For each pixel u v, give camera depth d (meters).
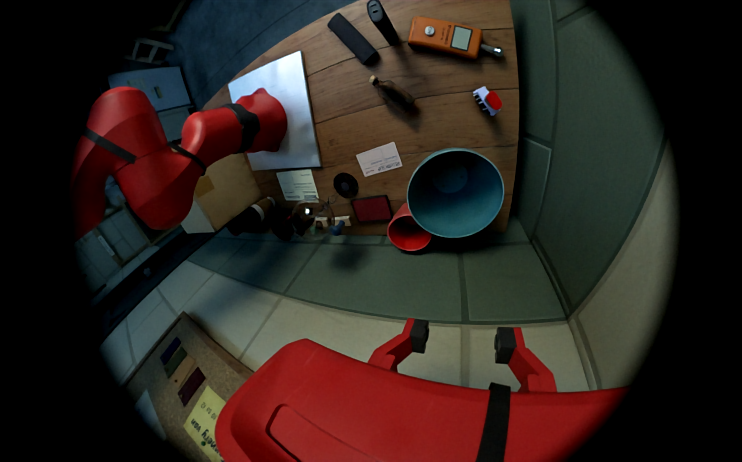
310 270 0.507
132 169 0.142
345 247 0.566
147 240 1.133
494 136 0.327
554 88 0.212
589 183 0.178
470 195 0.390
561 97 0.201
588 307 0.168
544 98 0.251
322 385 0.067
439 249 0.465
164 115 1.131
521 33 0.242
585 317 0.170
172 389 0.196
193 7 0.755
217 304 0.441
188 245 1.143
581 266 0.197
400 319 0.329
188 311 0.424
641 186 0.091
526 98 0.320
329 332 0.330
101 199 0.124
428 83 0.310
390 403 0.056
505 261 0.372
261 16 0.831
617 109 0.102
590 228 0.181
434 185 0.427
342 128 0.413
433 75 0.298
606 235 0.148
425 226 0.371
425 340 0.105
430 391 0.058
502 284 0.327
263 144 0.409
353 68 0.327
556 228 0.276
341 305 0.385
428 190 0.418
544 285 0.287
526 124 0.351
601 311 0.140
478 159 0.315
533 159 0.348
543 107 0.263
